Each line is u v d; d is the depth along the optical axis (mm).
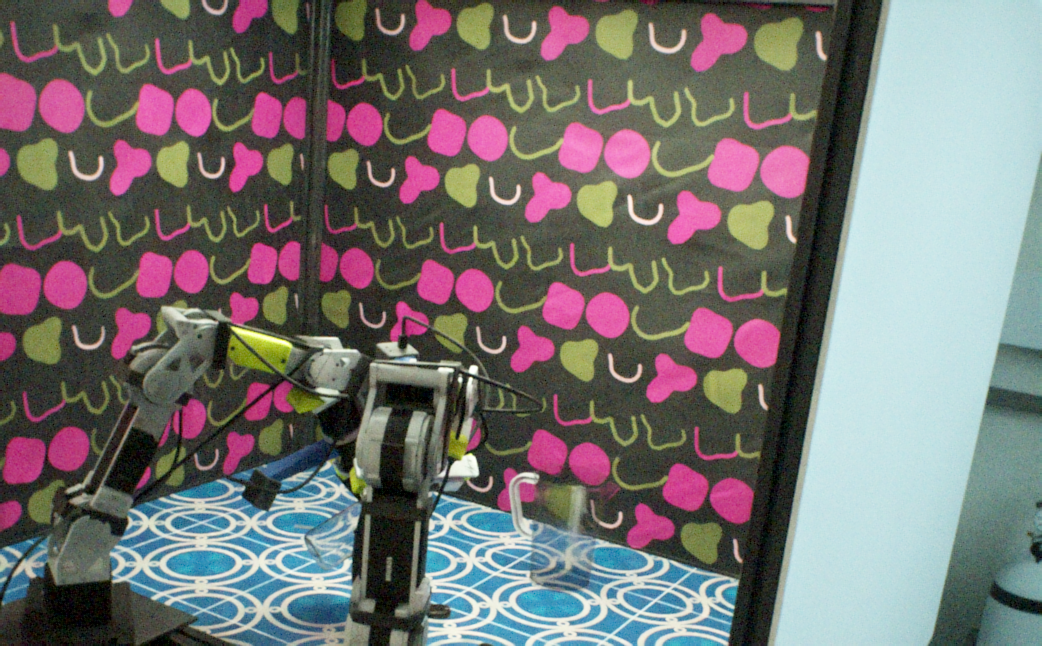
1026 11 1170
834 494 915
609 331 1910
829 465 876
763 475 836
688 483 1894
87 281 1768
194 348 1369
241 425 2147
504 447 2065
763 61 1689
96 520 1377
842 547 992
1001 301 1531
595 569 1875
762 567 859
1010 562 2338
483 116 1946
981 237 1258
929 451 1291
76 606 1401
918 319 1051
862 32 739
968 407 1491
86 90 1687
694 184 1782
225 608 1619
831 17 1628
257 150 2018
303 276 2184
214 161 1936
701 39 1729
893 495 1154
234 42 1914
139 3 1732
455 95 1965
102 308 1805
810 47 1651
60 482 1813
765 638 863
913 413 1144
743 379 1808
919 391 1144
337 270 2175
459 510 2084
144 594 1639
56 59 1633
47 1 1599
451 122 1980
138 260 1845
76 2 1639
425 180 2032
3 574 1660
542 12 1851
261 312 2123
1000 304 1529
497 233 1980
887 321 936
